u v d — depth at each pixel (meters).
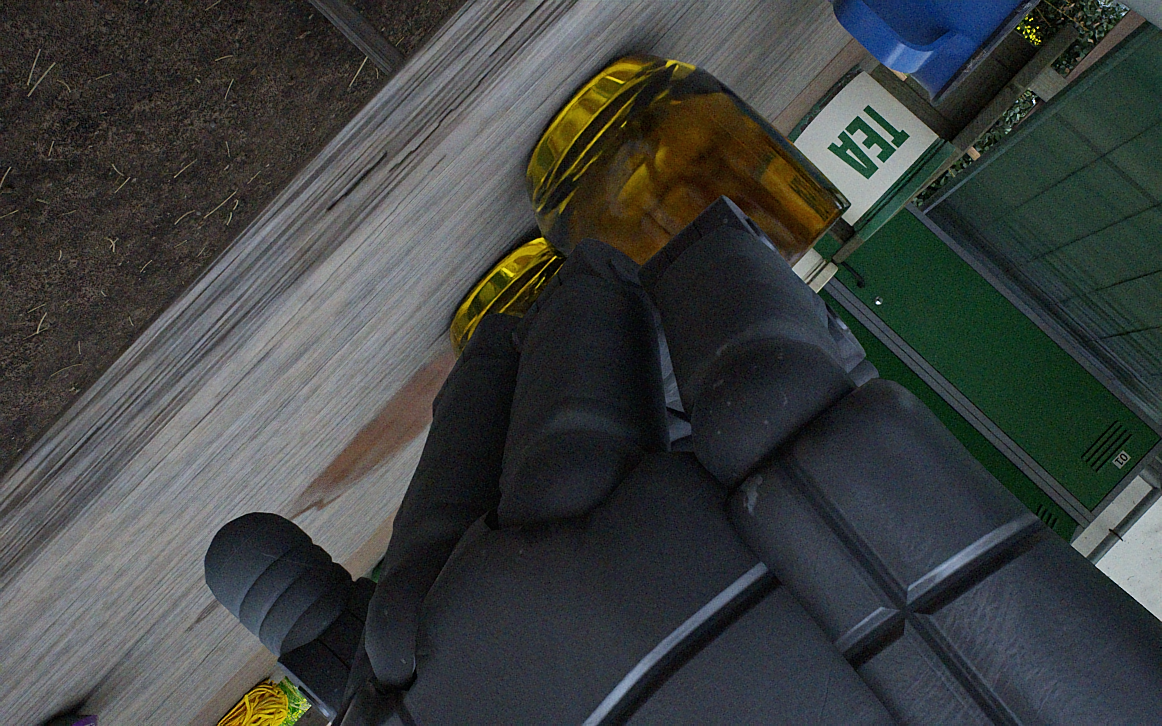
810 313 0.090
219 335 0.251
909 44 0.366
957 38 0.377
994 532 0.070
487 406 0.120
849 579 0.070
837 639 0.072
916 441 0.072
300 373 0.292
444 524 0.099
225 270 0.252
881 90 0.810
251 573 0.139
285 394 0.296
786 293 0.090
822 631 0.072
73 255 1.486
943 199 2.557
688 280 0.100
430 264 0.311
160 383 0.251
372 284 0.282
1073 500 2.382
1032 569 0.069
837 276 2.471
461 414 0.117
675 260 0.108
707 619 0.073
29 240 1.376
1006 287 2.689
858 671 0.071
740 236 0.104
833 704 0.070
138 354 0.252
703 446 0.079
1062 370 2.410
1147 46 1.530
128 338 1.816
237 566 0.140
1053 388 2.408
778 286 0.092
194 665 0.524
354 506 0.538
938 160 0.786
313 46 1.566
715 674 0.071
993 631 0.067
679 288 0.101
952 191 2.460
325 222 0.251
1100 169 1.893
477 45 0.252
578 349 0.102
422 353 0.395
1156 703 0.066
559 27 0.252
